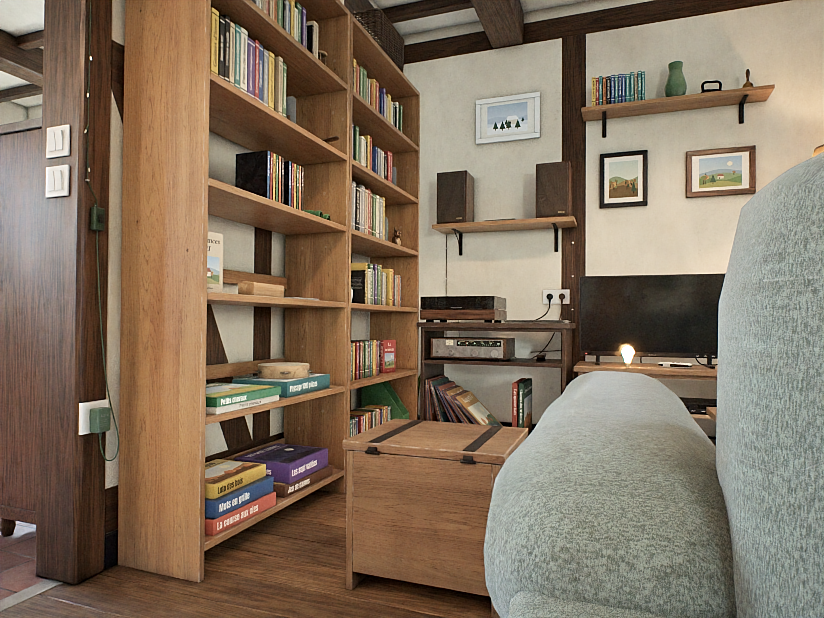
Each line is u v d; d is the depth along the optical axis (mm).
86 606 1389
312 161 2361
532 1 3350
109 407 1547
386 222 2981
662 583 334
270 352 2366
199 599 1430
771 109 2991
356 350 2587
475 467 1371
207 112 1548
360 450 1479
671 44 3170
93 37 1541
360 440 1496
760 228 330
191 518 1532
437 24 3619
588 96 3327
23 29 3701
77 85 1513
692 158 3109
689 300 2856
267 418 2347
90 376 1537
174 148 1571
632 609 339
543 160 3416
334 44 2373
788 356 296
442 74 3655
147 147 1607
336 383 2347
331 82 2276
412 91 3130
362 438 1521
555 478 387
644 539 344
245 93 1705
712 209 3085
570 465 396
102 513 1573
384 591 1482
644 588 337
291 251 2434
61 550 1510
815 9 2924
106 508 1607
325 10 2318
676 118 3156
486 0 2999
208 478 1705
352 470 1490
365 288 2672
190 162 1550
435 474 1407
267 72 1924
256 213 1960
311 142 2110
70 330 1509
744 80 3038
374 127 2801
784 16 2974
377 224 2796
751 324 323
